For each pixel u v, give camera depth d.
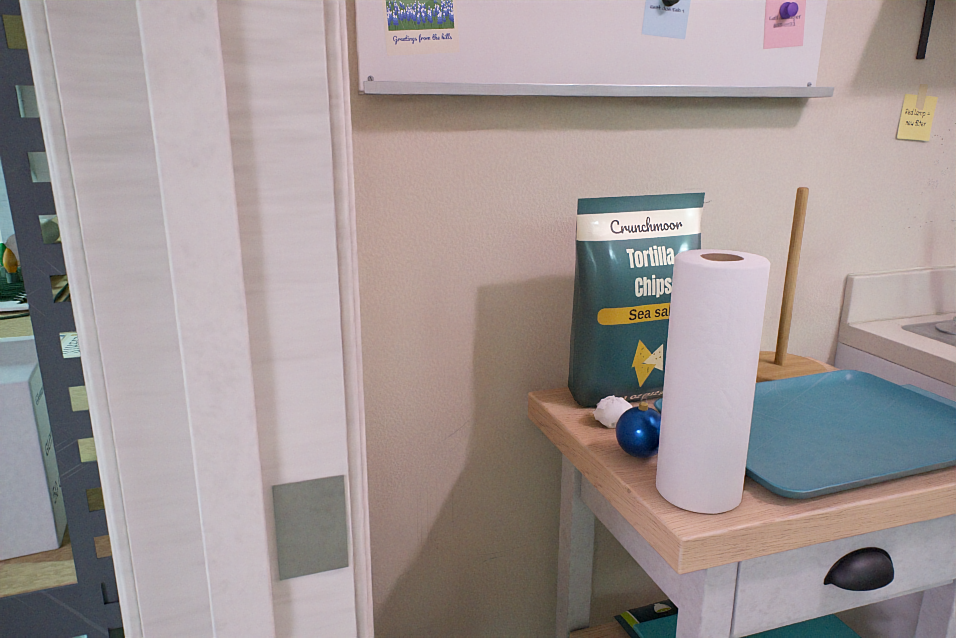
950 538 0.913
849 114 1.233
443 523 1.194
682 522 0.767
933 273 1.374
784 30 1.133
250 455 0.370
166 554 0.381
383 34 0.943
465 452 1.171
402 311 1.069
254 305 0.361
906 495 0.831
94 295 0.336
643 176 1.138
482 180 1.054
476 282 1.095
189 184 0.326
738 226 1.223
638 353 1.035
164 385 0.357
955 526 0.910
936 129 1.303
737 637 0.849
